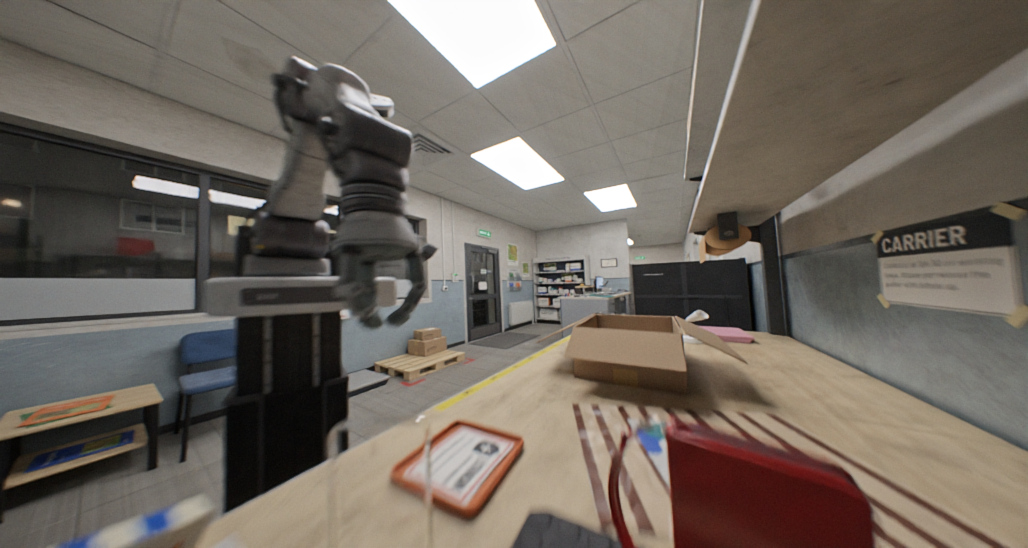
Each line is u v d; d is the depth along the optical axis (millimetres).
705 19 483
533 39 1377
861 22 232
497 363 2963
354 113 224
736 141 428
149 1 1164
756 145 442
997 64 282
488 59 1493
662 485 288
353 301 209
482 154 2574
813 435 373
